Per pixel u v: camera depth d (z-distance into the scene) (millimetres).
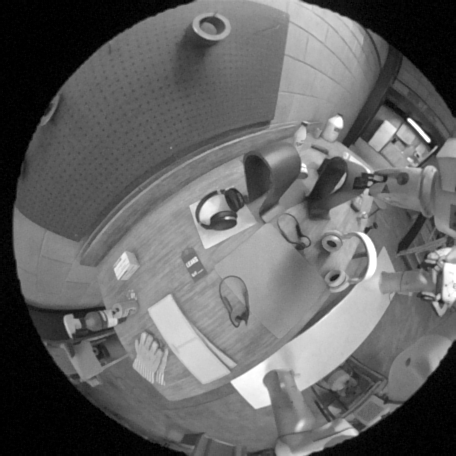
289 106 466
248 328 277
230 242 380
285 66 221
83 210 170
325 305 1021
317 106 564
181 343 226
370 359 564
